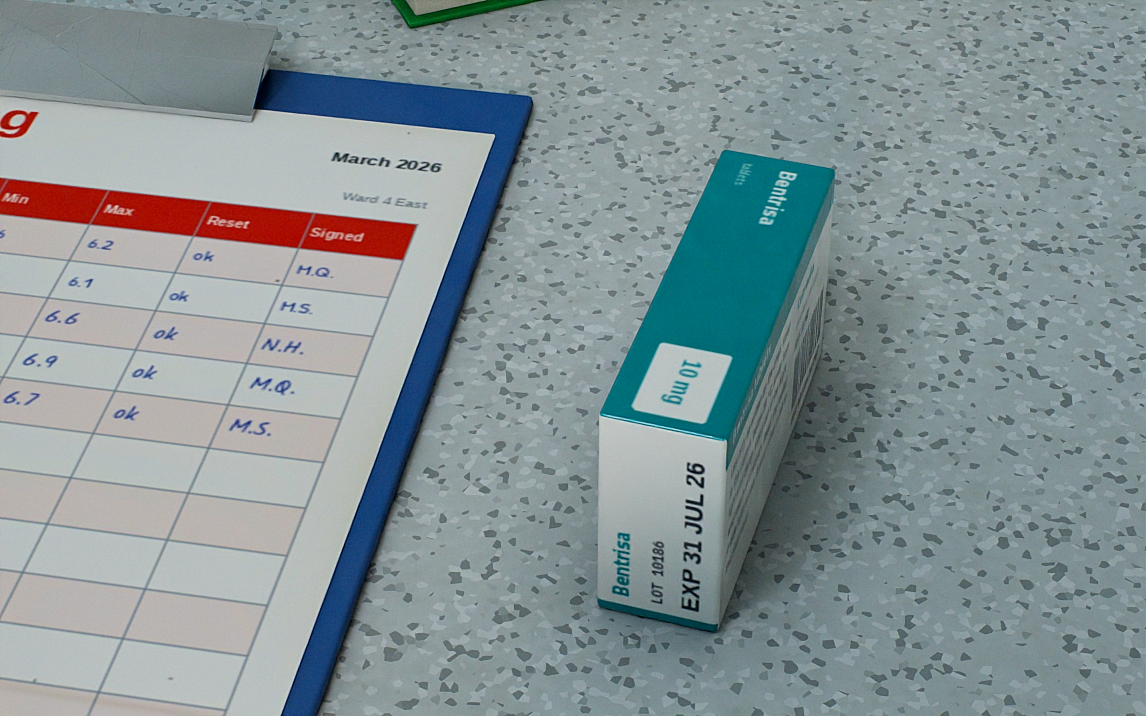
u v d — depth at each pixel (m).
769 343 0.507
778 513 0.541
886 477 0.550
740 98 0.668
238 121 0.651
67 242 0.610
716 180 0.547
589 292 0.602
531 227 0.623
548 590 0.523
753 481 0.520
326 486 0.541
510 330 0.591
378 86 0.665
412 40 0.690
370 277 0.599
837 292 0.602
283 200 0.623
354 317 0.587
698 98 0.668
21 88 0.658
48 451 0.550
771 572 0.527
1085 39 0.690
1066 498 0.545
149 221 0.617
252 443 0.552
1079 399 0.571
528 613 0.518
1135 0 0.706
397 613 0.518
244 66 0.655
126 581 0.518
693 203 0.630
